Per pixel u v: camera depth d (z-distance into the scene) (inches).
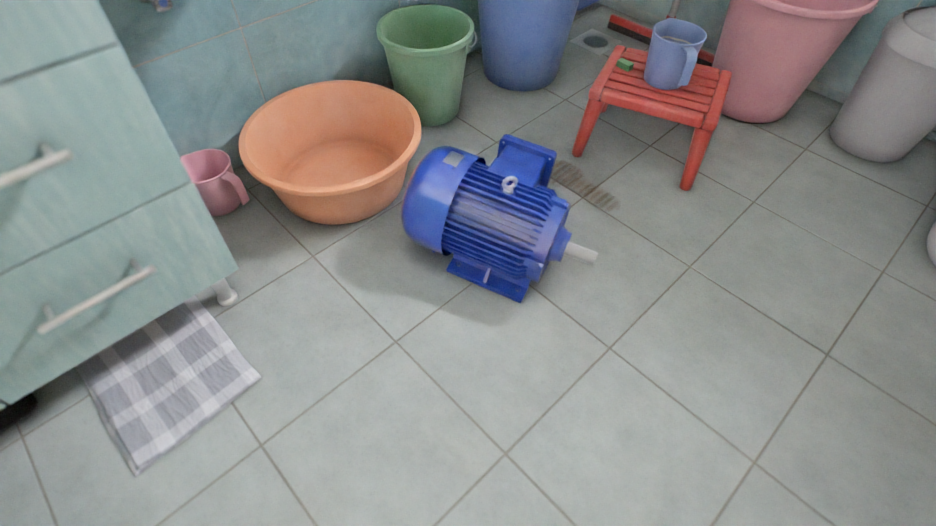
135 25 39.30
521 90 61.38
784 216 48.44
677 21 46.94
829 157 53.93
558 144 55.27
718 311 41.62
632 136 56.24
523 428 35.46
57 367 32.31
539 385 37.50
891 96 48.55
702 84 48.63
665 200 49.80
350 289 42.99
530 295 42.62
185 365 38.31
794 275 43.97
